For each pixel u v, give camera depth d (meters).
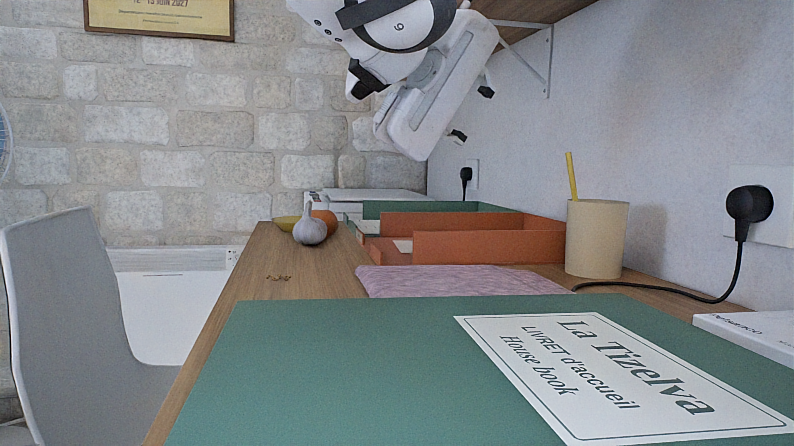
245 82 1.749
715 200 0.607
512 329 0.340
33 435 0.587
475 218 0.974
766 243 0.530
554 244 0.749
